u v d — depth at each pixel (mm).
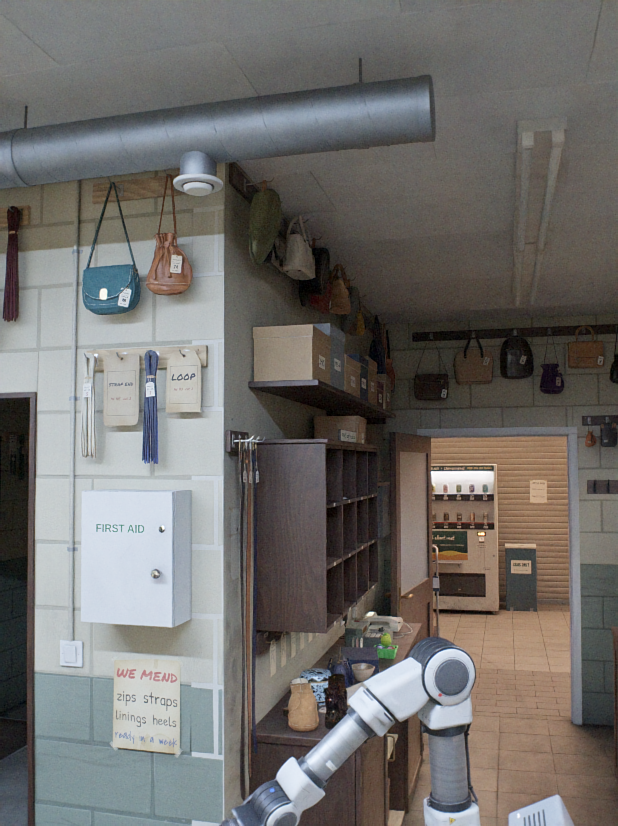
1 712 5631
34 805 2609
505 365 5478
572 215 3275
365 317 5082
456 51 1956
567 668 6820
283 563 2762
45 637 2637
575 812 3958
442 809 1354
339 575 2998
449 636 8180
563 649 7528
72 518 2623
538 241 3417
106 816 2542
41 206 2750
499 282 4510
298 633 3369
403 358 5814
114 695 2555
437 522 9550
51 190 2742
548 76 2080
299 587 2742
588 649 5360
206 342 2557
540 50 1946
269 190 2645
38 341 2717
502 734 5166
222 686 2470
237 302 2681
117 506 2434
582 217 3301
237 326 2676
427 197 3060
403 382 5802
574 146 2552
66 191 2726
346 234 3559
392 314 5479
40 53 1947
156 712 2513
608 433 5345
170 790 2490
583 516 5425
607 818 3876
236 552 2618
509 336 5612
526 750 4862
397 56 1983
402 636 4179
